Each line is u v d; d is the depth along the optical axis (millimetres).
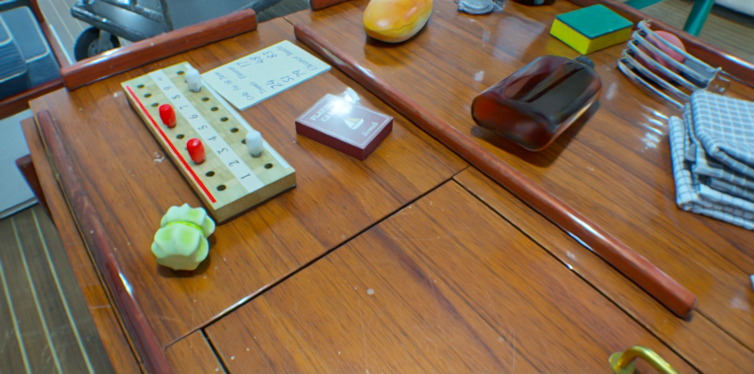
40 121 519
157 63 647
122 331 386
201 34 667
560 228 445
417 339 363
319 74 633
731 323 372
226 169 462
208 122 515
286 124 554
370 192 475
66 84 588
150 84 567
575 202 470
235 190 442
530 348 359
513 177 465
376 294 391
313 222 446
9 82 1195
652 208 465
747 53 2241
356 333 366
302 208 458
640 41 611
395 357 353
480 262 416
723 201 438
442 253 422
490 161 481
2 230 1366
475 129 552
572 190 482
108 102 580
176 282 397
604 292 395
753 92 628
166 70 590
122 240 428
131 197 466
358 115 537
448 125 521
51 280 1247
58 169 465
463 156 508
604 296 396
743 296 391
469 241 432
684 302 366
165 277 400
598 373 345
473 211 459
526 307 385
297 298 387
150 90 558
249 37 703
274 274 404
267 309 380
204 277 401
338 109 545
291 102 586
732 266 414
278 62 647
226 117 523
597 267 414
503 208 463
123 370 362
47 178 513
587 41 668
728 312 380
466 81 626
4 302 1192
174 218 395
